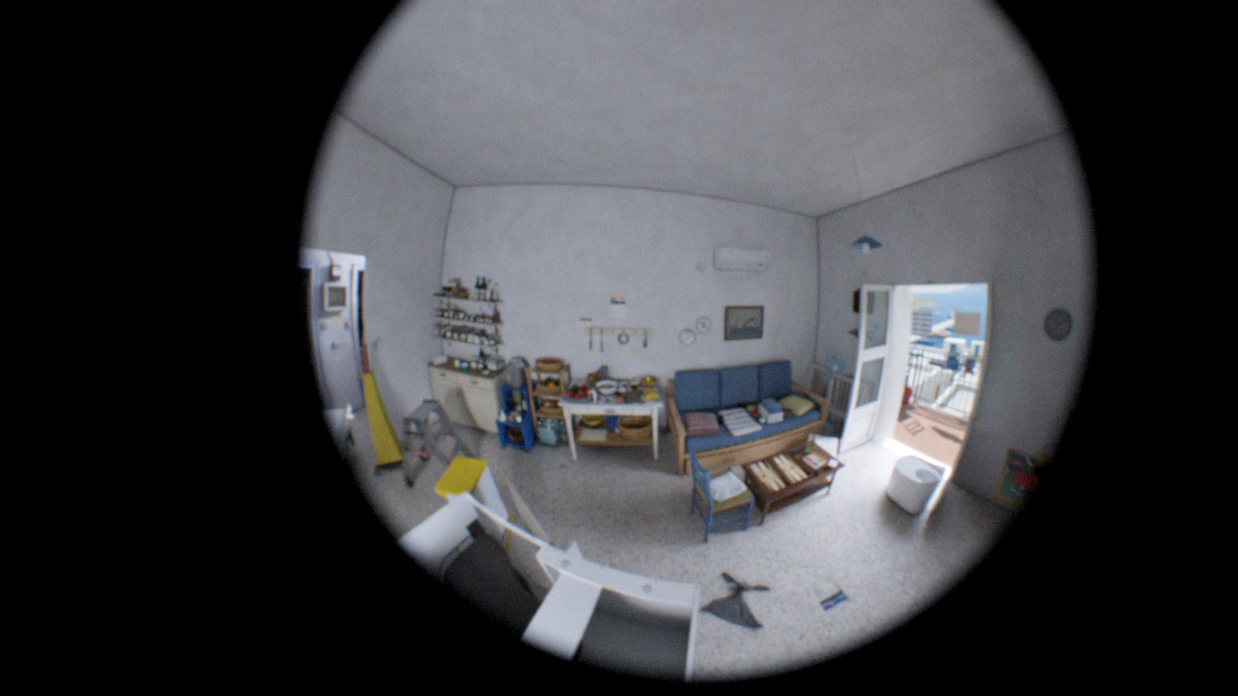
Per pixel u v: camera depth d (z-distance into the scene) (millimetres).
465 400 1661
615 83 1101
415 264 1455
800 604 442
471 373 1733
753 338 3090
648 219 2800
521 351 2253
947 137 1006
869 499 1167
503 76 809
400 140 833
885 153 1509
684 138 1751
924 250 1766
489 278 2177
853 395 1999
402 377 1092
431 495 589
